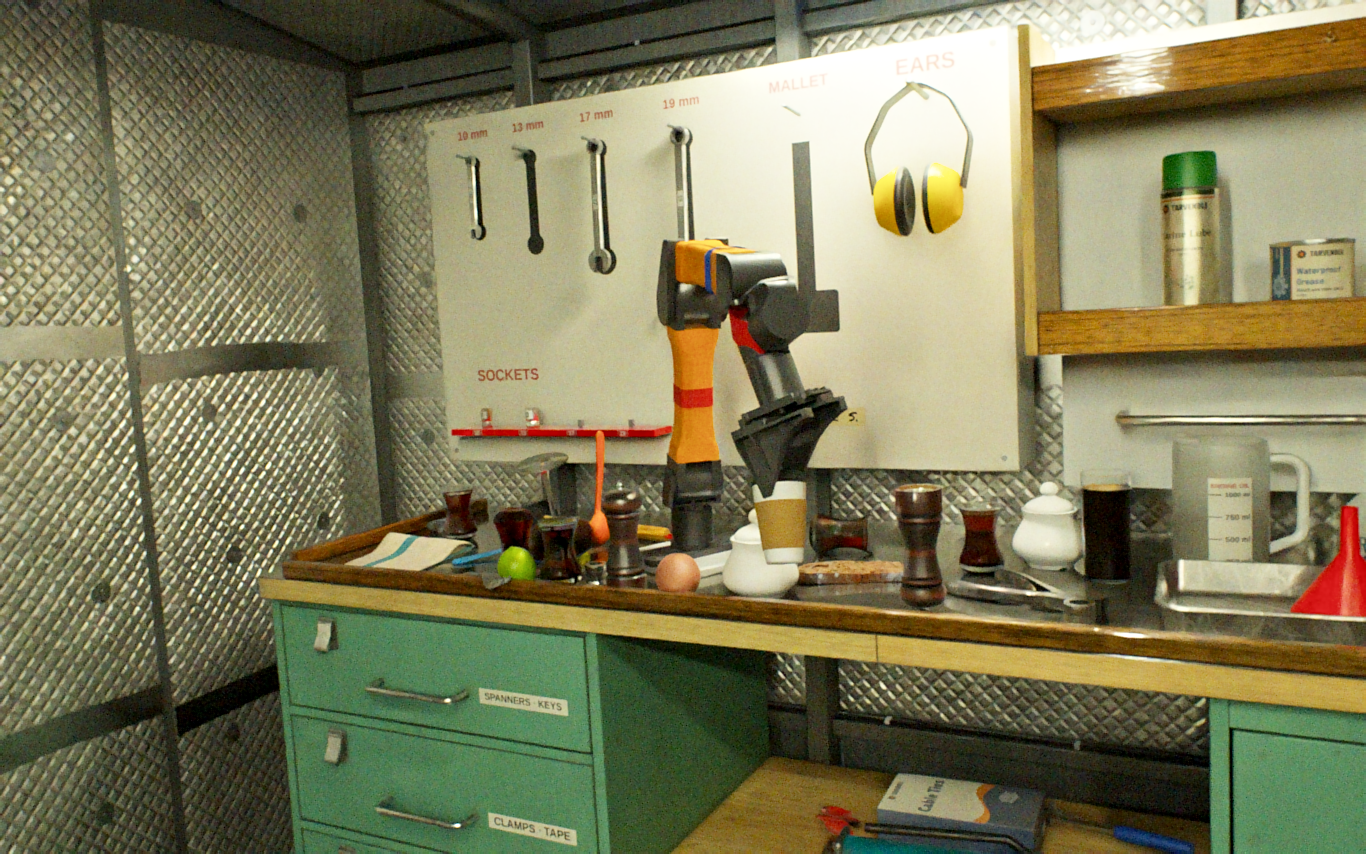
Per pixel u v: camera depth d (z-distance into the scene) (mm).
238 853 2025
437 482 2333
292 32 2117
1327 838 1077
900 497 1290
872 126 1554
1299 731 1078
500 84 2110
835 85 1639
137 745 1844
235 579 2020
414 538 1835
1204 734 1678
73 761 1745
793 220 1694
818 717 1916
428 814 1639
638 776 1557
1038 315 1376
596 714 1474
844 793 1800
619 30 2016
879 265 1639
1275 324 1255
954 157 1570
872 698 1925
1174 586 1343
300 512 2156
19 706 1671
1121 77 1301
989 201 1554
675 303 1531
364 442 2310
